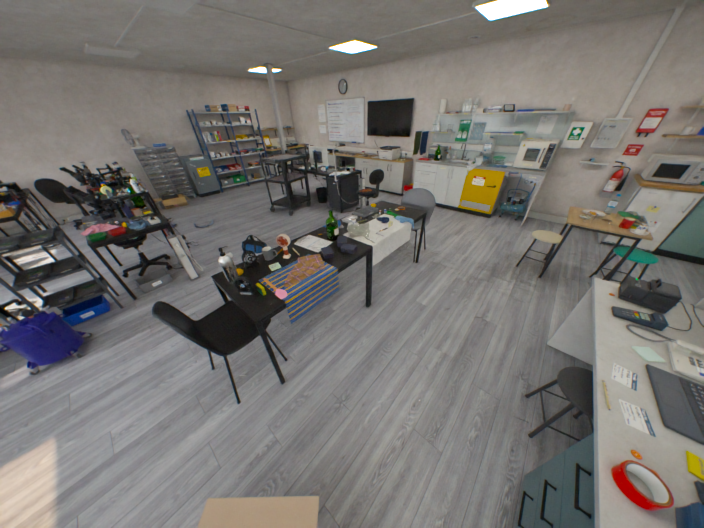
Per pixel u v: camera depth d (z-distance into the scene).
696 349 0.979
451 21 2.667
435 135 4.656
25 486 1.246
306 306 1.543
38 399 1.637
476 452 1.321
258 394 1.629
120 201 2.356
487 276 2.722
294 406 1.555
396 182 5.314
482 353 1.860
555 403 1.531
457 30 2.969
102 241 2.157
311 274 1.605
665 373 0.938
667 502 0.609
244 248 3.177
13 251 1.766
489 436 1.385
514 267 2.864
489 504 1.146
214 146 5.964
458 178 4.182
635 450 0.743
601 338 1.107
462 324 2.118
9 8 2.072
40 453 1.369
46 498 1.204
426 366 1.777
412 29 2.854
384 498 1.173
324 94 6.036
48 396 1.653
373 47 3.483
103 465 1.313
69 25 2.471
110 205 2.432
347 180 4.435
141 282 2.705
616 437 0.774
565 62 3.135
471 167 3.926
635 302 1.283
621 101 2.973
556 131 3.485
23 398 1.646
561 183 3.717
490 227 3.862
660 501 0.630
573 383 1.206
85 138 4.346
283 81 6.661
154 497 1.197
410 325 2.123
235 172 6.585
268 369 1.788
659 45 2.612
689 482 0.677
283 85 6.702
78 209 4.605
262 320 1.302
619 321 1.192
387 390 1.630
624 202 3.055
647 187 2.793
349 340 1.999
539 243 3.360
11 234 4.092
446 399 1.569
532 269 2.819
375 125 5.365
